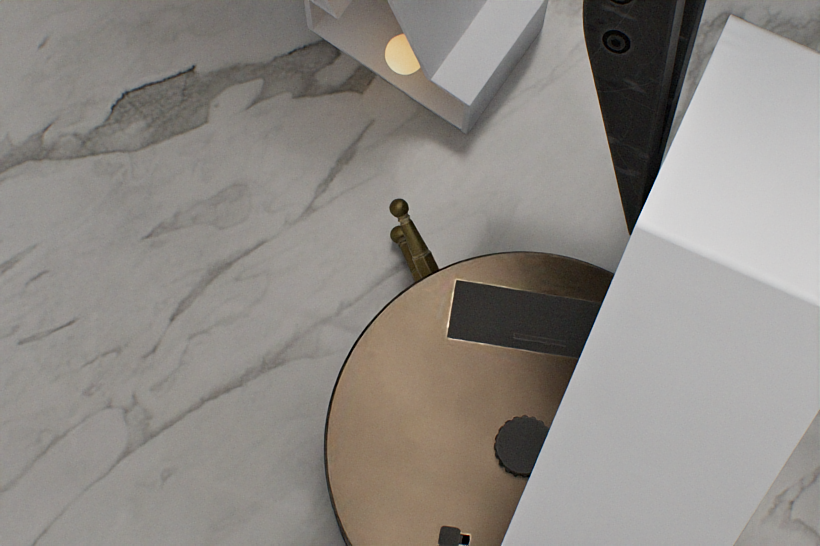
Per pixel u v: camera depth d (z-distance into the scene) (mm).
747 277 384
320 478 699
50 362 705
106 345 706
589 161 718
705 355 408
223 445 701
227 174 717
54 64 723
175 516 696
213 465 699
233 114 721
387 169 717
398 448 650
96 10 727
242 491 698
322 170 717
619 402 432
